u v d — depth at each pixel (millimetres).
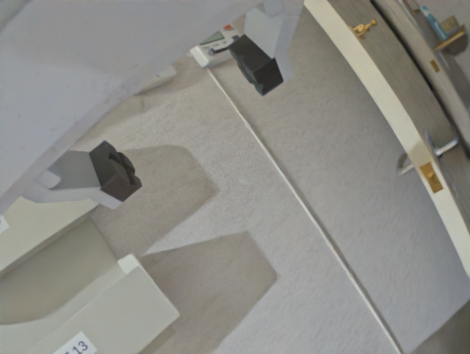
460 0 2221
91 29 65
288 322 544
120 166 123
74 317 312
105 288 396
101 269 402
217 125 612
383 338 667
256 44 119
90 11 61
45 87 68
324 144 777
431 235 960
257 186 614
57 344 289
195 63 637
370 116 972
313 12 585
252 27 116
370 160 877
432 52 1873
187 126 573
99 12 63
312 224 660
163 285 451
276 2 94
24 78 63
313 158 734
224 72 674
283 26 104
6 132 69
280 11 97
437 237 984
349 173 795
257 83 120
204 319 465
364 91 1013
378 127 978
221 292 497
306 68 859
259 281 542
